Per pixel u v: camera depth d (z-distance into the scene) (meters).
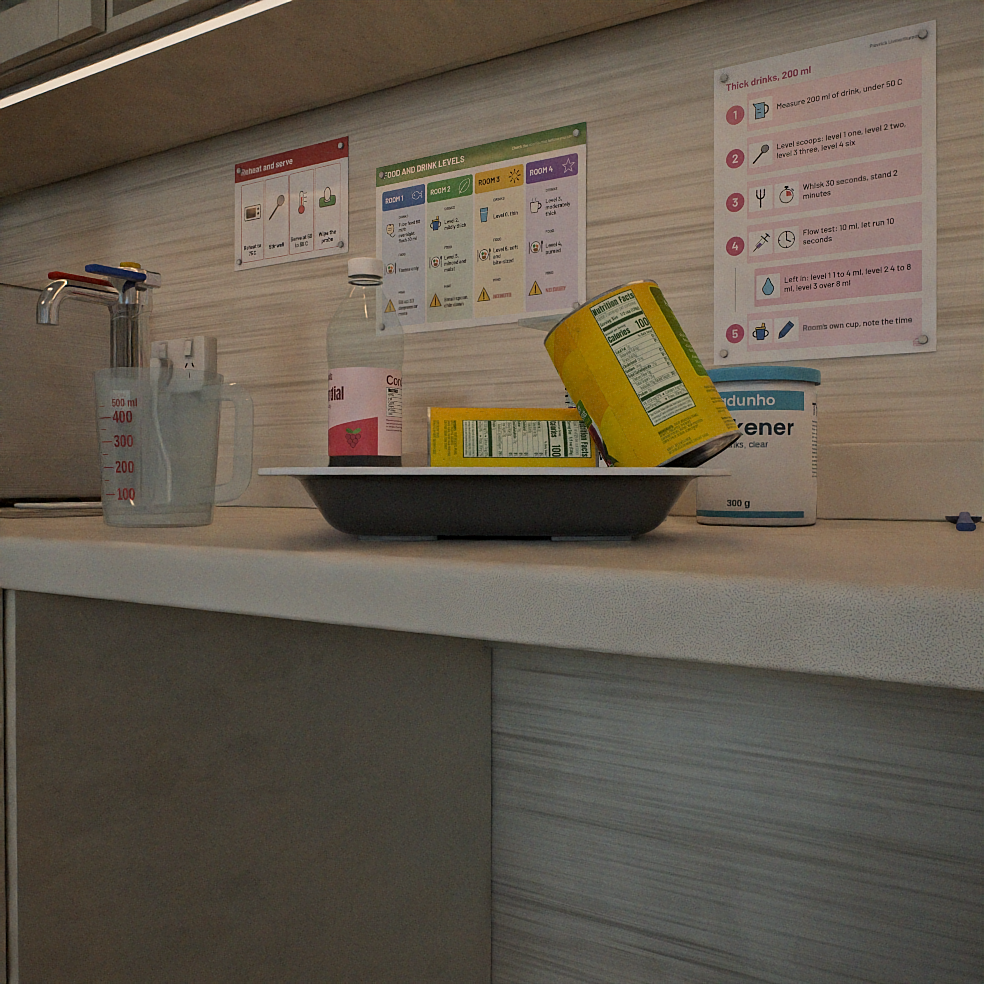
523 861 1.158
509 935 1.169
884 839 0.937
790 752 0.986
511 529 0.572
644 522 0.573
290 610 0.491
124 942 0.766
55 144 1.464
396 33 1.103
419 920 1.066
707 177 1.030
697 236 1.037
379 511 0.566
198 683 0.824
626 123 1.080
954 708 0.904
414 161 1.237
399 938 1.039
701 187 1.034
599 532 0.577
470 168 1.191
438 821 1.093
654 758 1.066
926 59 0.911
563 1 1.029
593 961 1.108
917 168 0.916
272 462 1.346
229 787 0.851
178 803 0.808
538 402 1.143
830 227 0.960
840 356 0.956
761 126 0.997
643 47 1.068
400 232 1.250
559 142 1.124
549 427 0.613
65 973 0.725
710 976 1.033
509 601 0.421
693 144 1.038
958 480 0.881
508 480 0.552
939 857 0.911
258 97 1.287
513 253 1.158
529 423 0.614
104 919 0.752
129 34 1.103
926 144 0.912
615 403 0.563
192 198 1.465
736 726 1.017
